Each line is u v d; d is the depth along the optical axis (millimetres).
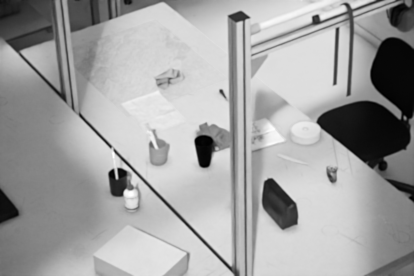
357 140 6198
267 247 5156
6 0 7504
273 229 5249
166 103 6033
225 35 7983
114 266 4733
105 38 6541
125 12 8251
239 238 4712
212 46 6453
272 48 4306
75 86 5842
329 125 6306
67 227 5076
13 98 5854
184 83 6174
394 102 6290
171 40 6509
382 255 5099
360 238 5189
